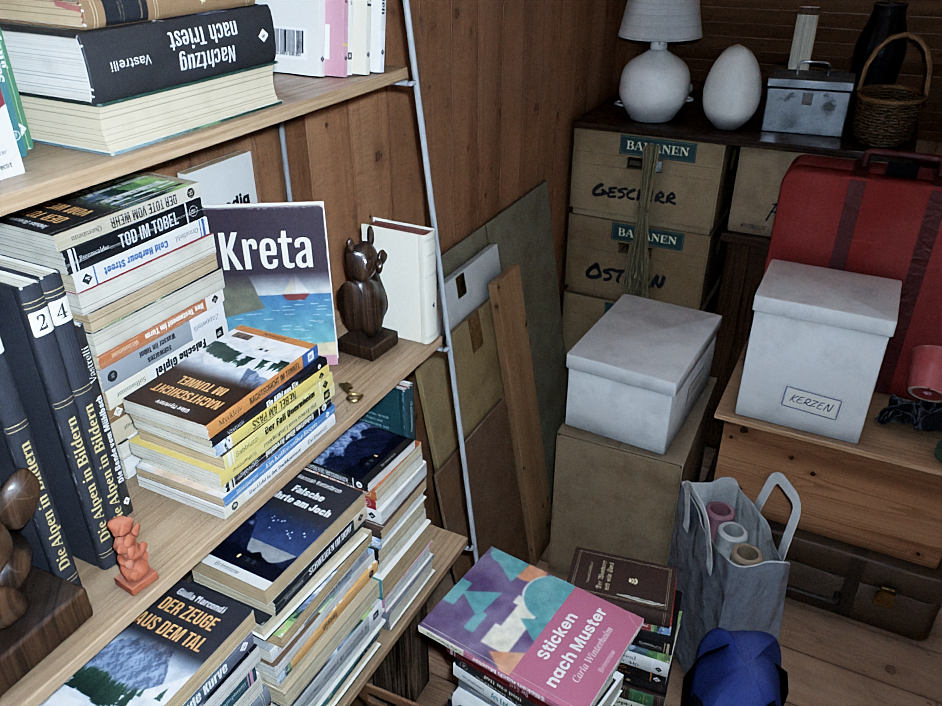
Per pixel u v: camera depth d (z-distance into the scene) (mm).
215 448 763
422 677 1720
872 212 1740
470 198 1702
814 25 2077
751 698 1279
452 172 1604
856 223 1765
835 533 1873
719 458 1926
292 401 852
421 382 1541
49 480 710
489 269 1778
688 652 1736
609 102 2309
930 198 1677
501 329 1787
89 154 641
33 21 631
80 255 740
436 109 1491
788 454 1838
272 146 1112
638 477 1801
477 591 1175
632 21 1971
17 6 634
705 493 1719
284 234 967
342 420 950
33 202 575
